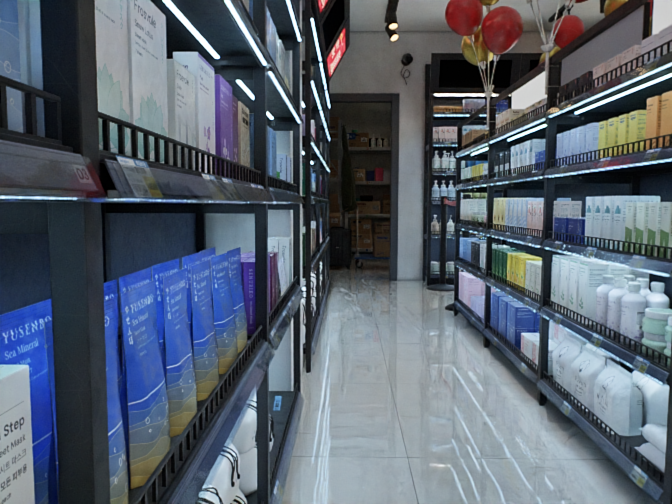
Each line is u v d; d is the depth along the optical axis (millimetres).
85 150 408
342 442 2061
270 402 2126
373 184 9641
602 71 1909
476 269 3703
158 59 662
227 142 1016
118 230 1466
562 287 2258
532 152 2634
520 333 2896
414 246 6402
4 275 981
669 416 1452
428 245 5979
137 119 597
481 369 2979
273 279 1655
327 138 5451
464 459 1927
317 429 2179
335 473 1824
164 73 684
